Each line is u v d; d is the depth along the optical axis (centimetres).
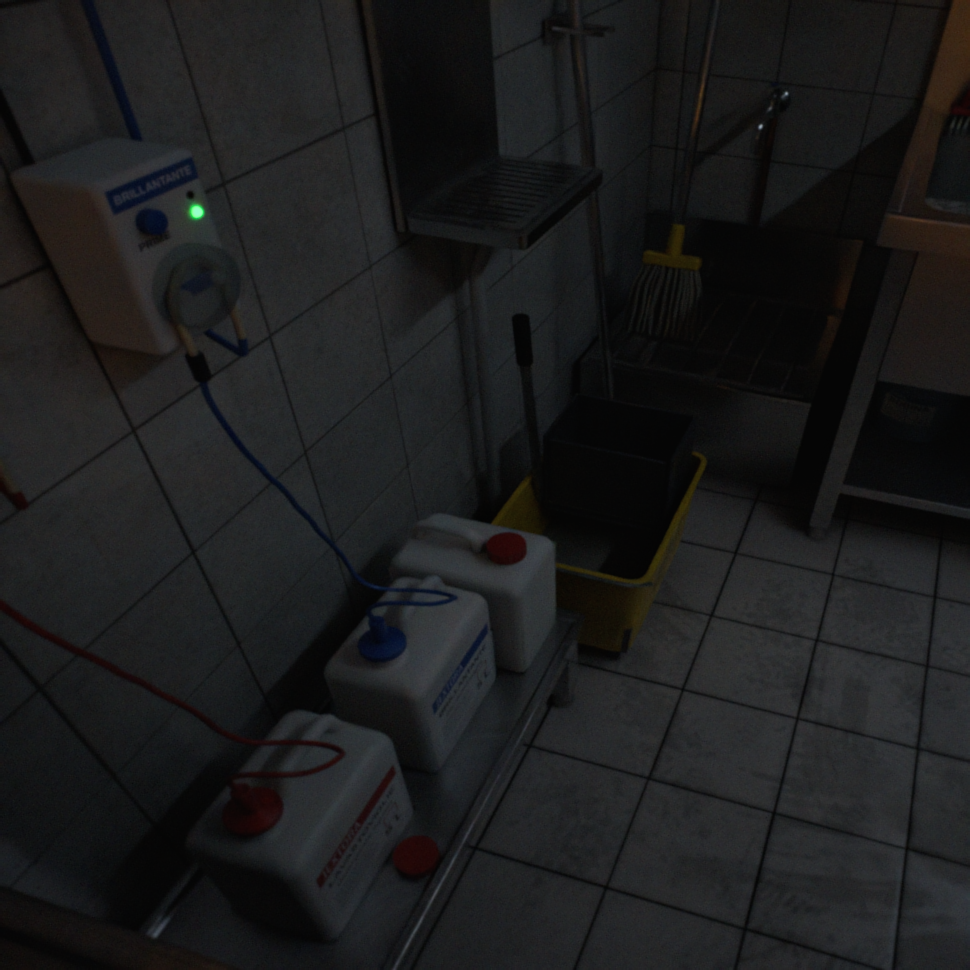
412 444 135.9
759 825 139.5
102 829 93.0
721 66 193.1
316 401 108.0
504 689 129.9
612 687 159.7
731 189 212.3
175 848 107.0
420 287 124.4
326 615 125.6
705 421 200.5
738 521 197.9
